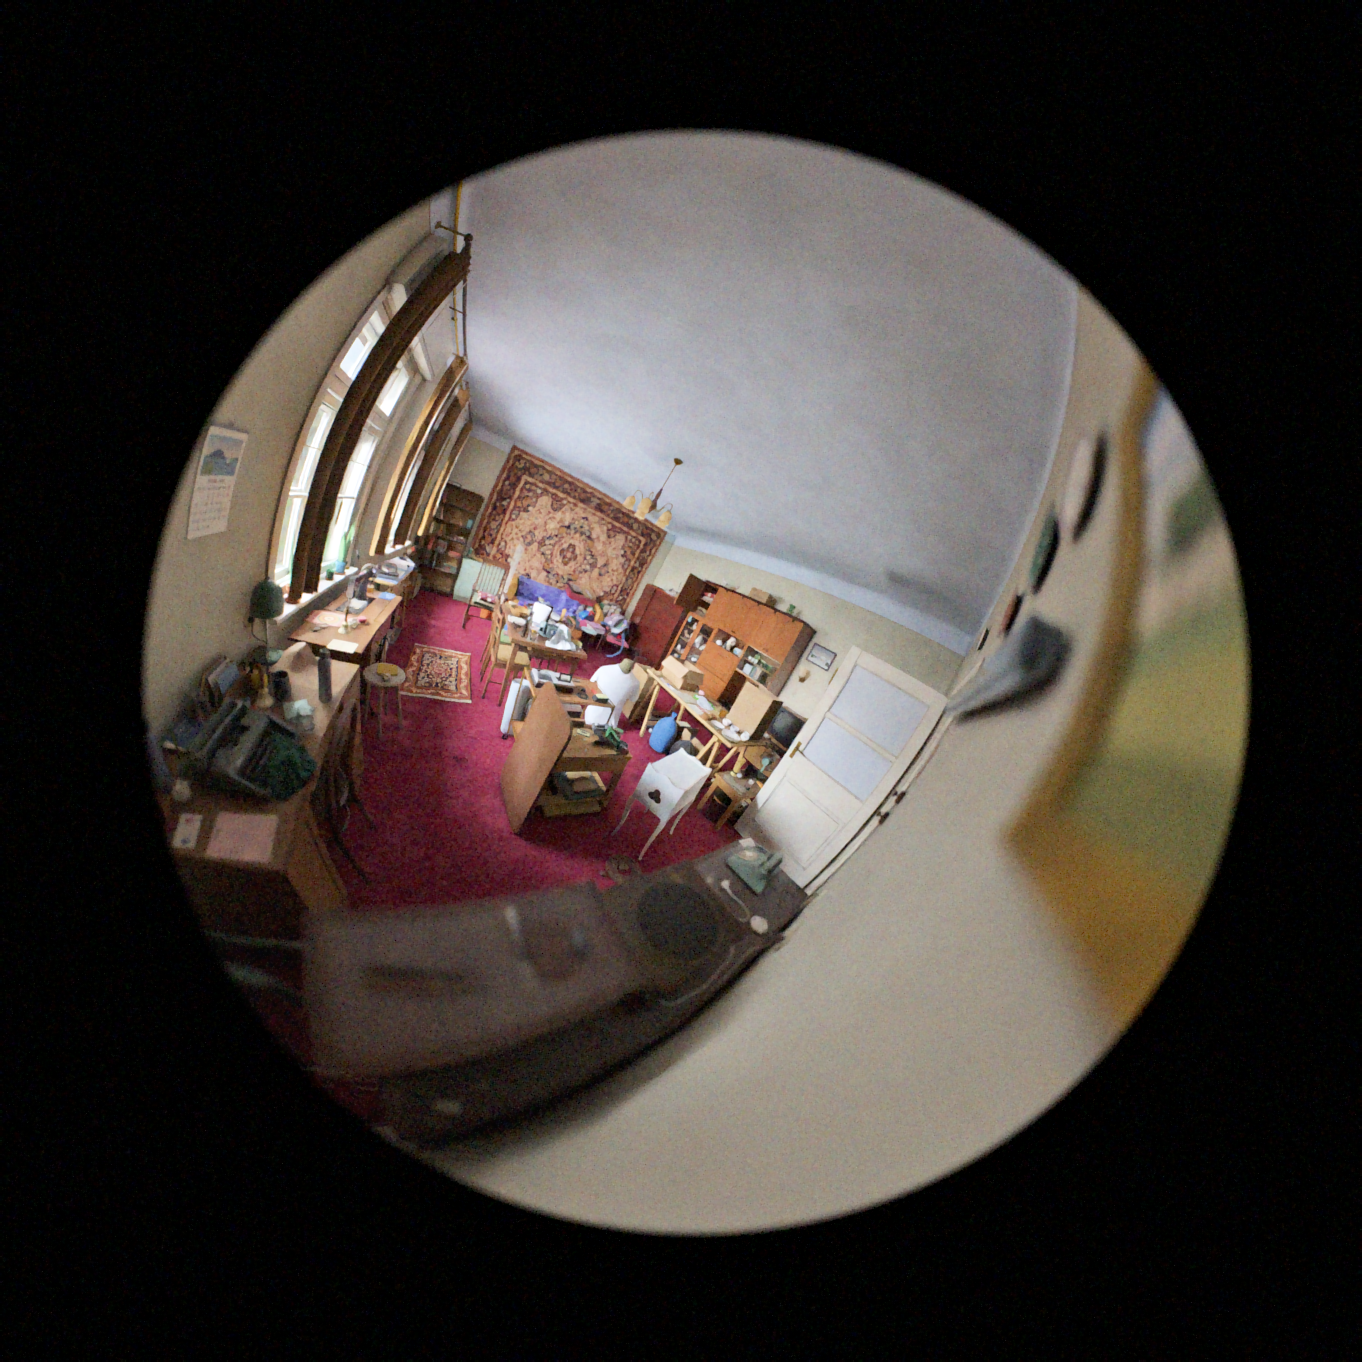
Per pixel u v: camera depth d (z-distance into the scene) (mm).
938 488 1245
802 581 4468
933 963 116
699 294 678
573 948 342
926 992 95
